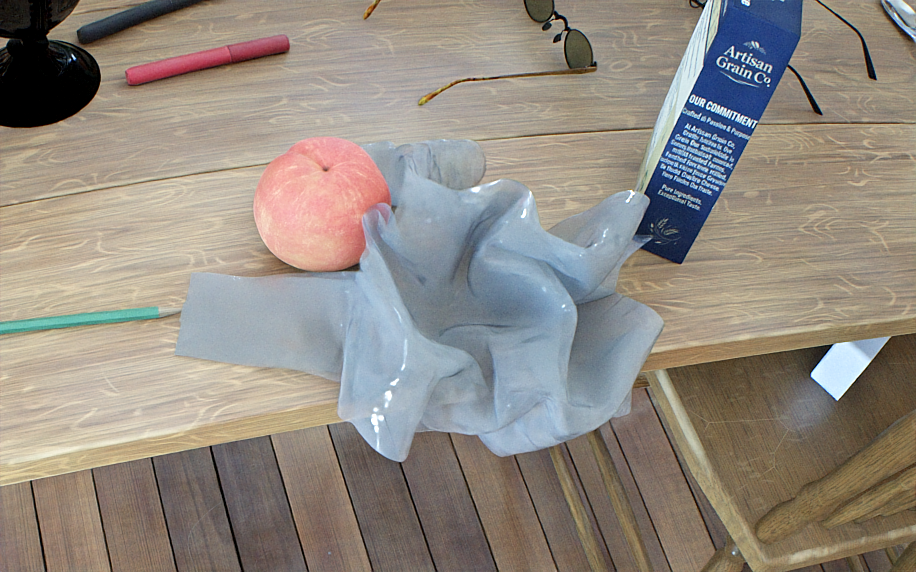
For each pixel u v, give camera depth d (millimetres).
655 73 783
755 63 534
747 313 682
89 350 647
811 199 735
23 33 658
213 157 717
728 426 995
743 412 1003
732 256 703
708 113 580
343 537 1438
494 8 804
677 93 618
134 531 1431
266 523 1443
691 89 571
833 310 689
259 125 732
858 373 966
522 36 790
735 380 1019
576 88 767
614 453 1509
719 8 547
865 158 762
